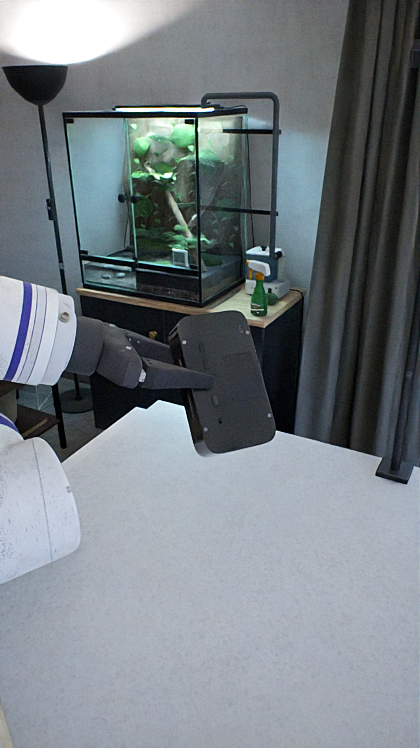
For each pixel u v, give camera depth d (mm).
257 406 658
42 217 3099
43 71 2413
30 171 3014
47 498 681
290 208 2402
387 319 2110
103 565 919
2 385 2378
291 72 2191
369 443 2327
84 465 1168
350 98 1876
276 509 1034
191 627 810
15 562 671
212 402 641
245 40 2227
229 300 2346
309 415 2353
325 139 2225
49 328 546
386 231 1950
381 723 682
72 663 762
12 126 2956
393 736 668
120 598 859
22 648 784
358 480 1105
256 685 729
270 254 2208
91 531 991
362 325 2195
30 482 680
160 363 598
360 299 2140
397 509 1027
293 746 660
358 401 2251
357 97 1810
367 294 2126
